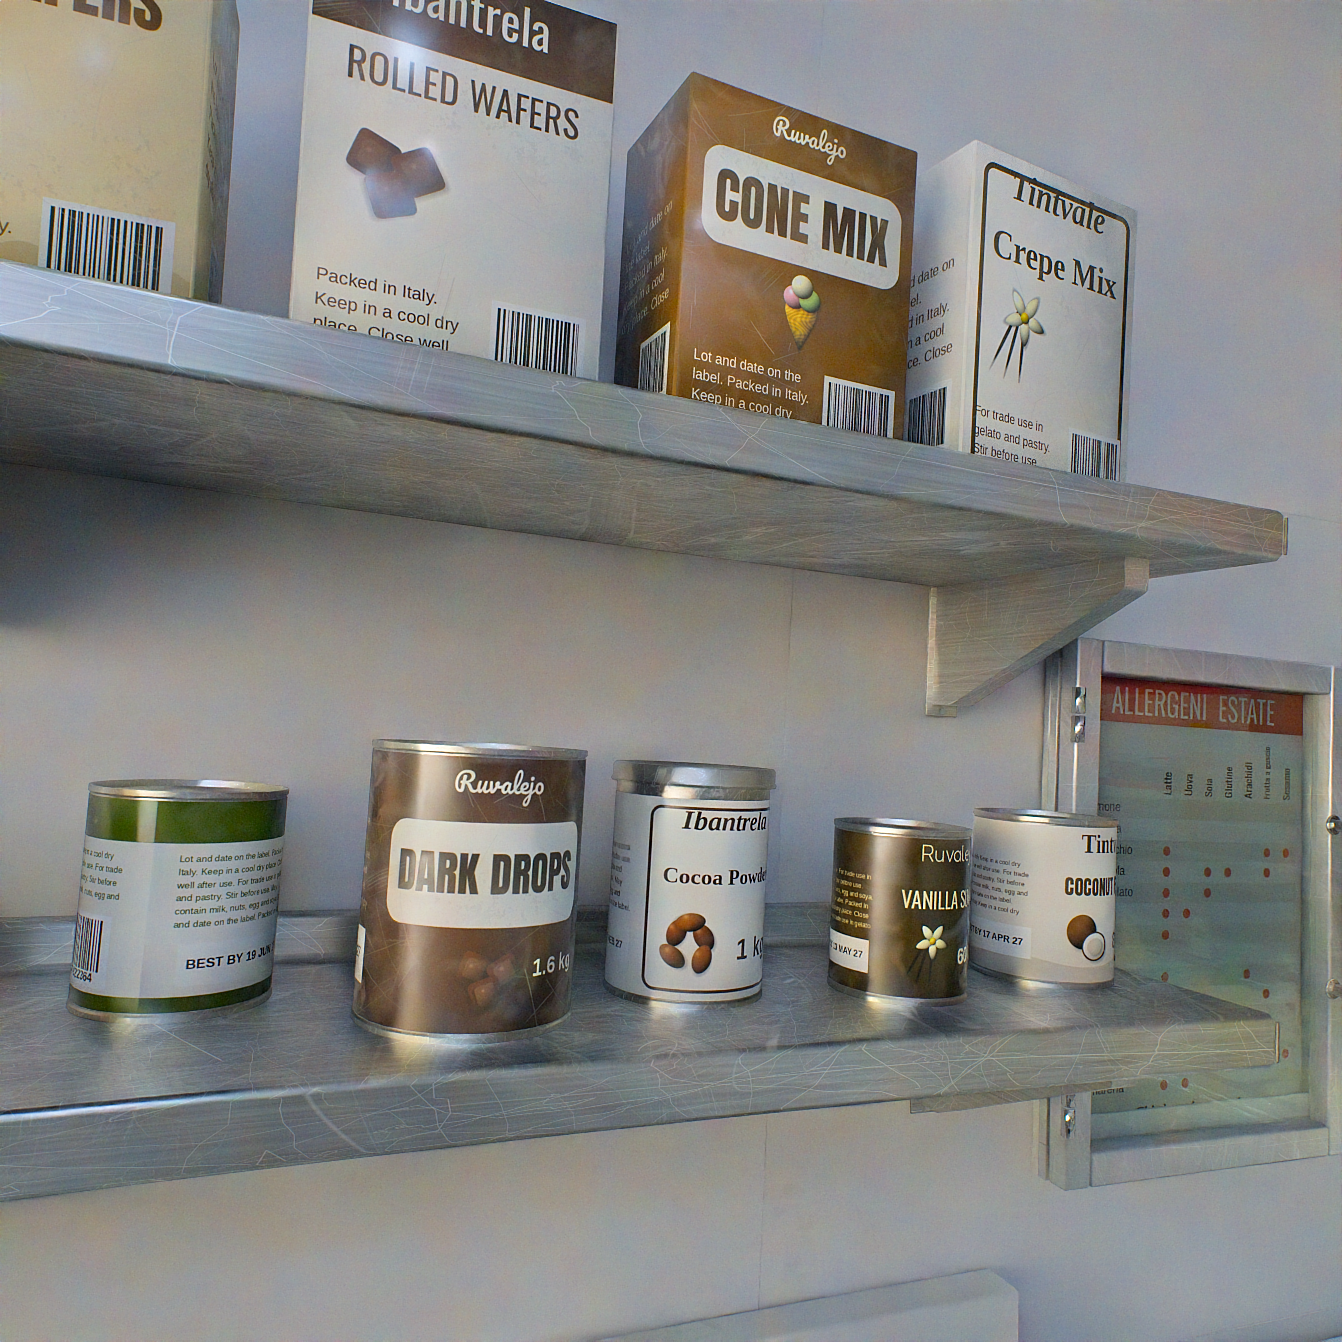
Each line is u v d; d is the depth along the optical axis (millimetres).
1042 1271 942
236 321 458
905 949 658
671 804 625
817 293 659
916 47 932
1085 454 762
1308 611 1110
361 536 728
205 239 534
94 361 439
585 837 786
